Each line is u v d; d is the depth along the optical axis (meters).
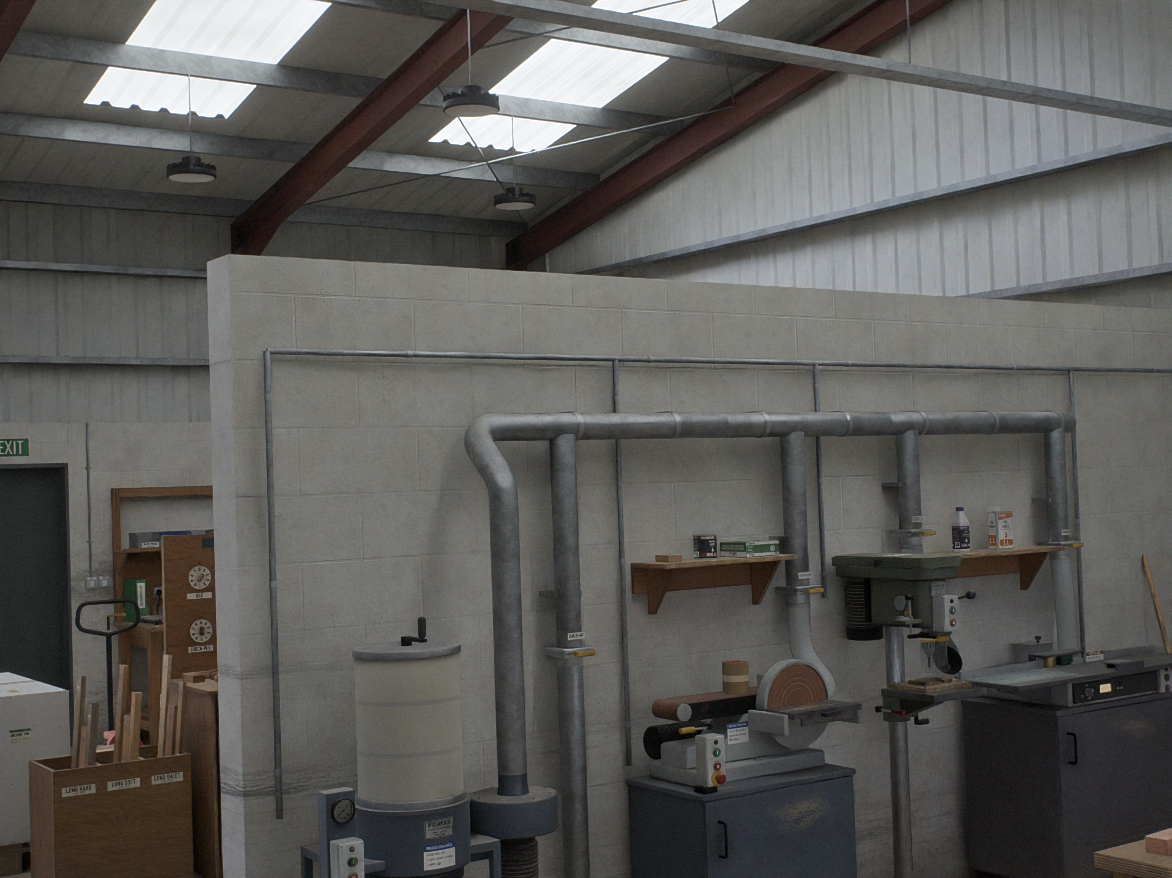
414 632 5.421
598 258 13.102
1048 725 6.494
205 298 12.442
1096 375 7.608
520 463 5.699
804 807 5.720
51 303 11.751
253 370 5.127
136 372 12.096
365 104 10.643
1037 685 6.358
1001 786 6.703
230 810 5.133
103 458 11.725
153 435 11.951
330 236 13.077
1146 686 6.802
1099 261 8.968
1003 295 9.373
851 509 6.634
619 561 5.895
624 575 5.892
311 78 10.324
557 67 10.879
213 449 5.225
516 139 12.062
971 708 6.837
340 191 12.599
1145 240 8.723
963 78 6.626
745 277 11.559
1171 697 6.899
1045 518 7.344
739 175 11.603
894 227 10.296
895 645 6.328
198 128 11.002
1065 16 9.156
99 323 11.951
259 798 5.071
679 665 6.073
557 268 13.617
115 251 12.034
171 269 12.143
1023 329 7.316
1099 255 8.969
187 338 12.338
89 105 10.393
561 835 5.727
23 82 9.945
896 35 10.274
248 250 12.412
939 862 6.838
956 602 6.122
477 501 5.589
